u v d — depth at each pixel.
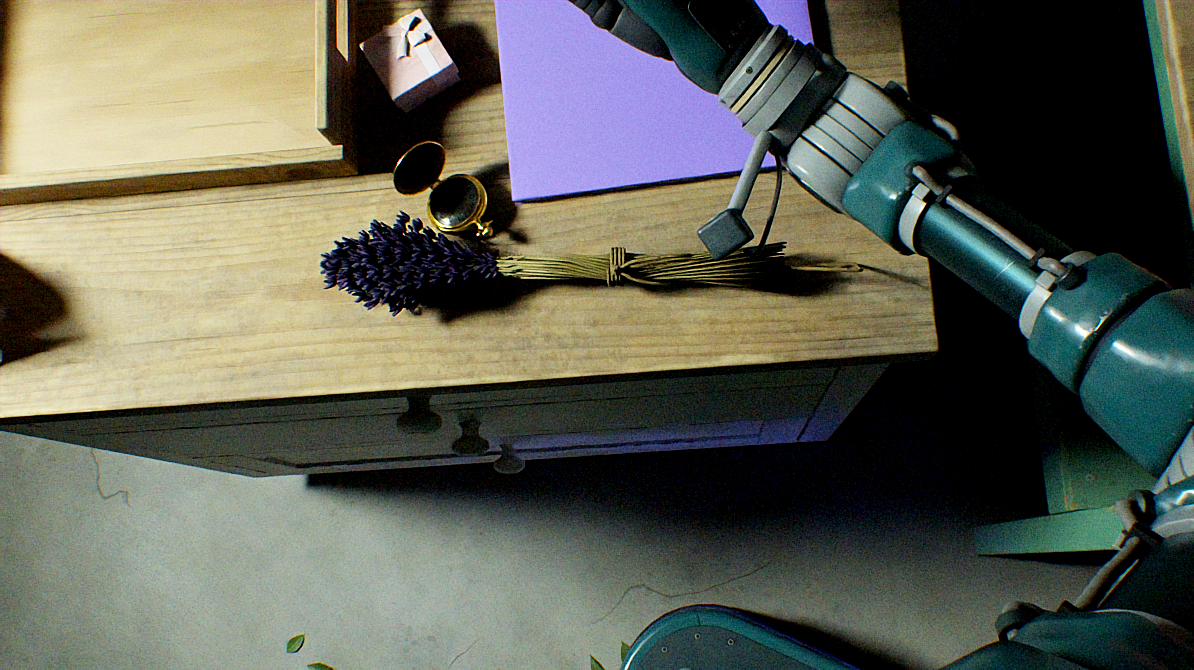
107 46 0.873
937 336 0.775
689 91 0.818
